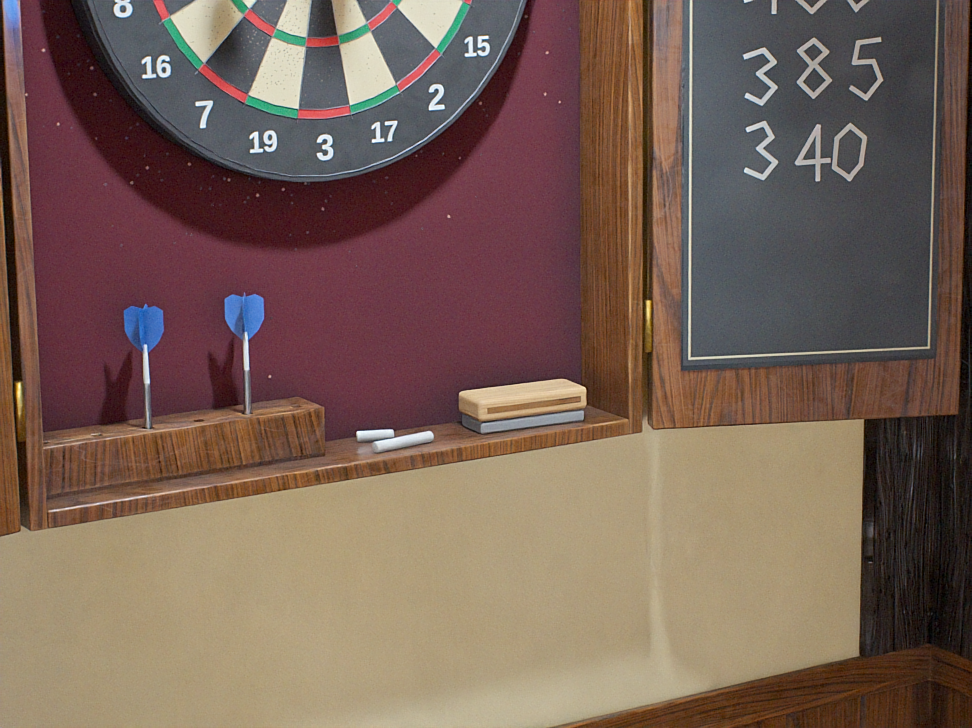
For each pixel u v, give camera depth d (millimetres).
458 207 2304
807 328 2357
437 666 2400
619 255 2324
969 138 2567
